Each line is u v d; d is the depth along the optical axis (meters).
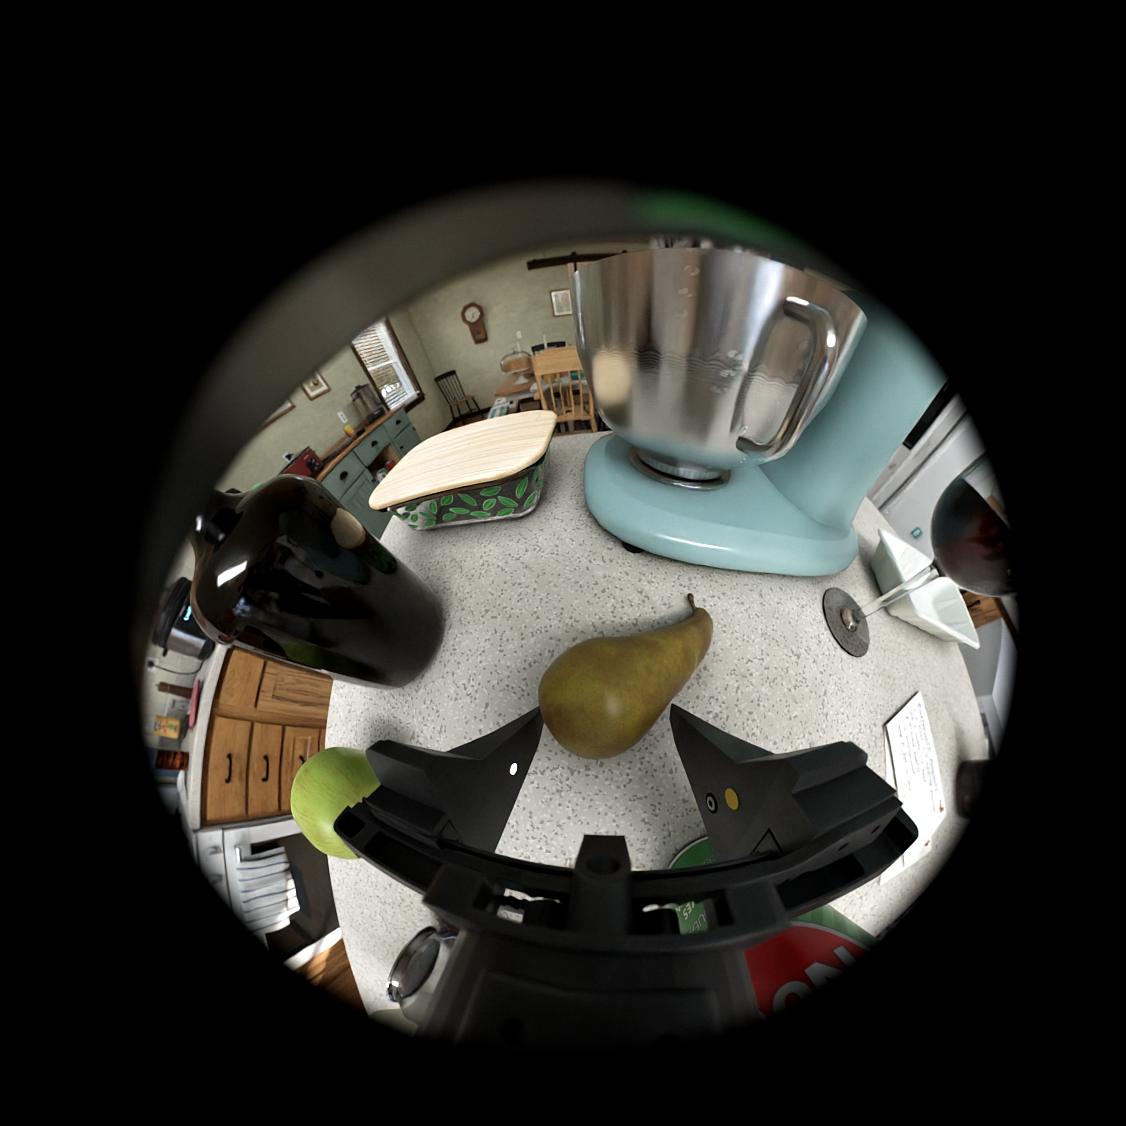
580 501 0.223
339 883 0.077
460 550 0.215
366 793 0.083
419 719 0.147
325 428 0.959
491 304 1.479
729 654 0.141
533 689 0.149
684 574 0.172
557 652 0.158
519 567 0.194
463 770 0.055
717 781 0.058
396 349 1.402
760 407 0.068
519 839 0.106
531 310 1.650
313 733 0.650
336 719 0.151
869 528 0.172
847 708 0.104
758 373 0.052
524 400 3.027
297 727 0.576
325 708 0.755
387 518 1.476
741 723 0.120
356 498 1.136
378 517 1.375
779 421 0.072
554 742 0.133
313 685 0.715
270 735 0.438
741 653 0.140
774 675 0.129
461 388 2.556
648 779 0.116
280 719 0.512
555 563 0.191
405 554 0.229
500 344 2.075
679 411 0.090
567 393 1.109
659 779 0.115
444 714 0.147
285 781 0.430
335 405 0.968
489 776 0.066
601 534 0.200
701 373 0.064
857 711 0.100
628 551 0.188
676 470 0.161
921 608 0.109
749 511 0.151
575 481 0.241
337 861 0.088
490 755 0.069
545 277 1.214
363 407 1.150
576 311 0.069
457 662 0.163
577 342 0.091
